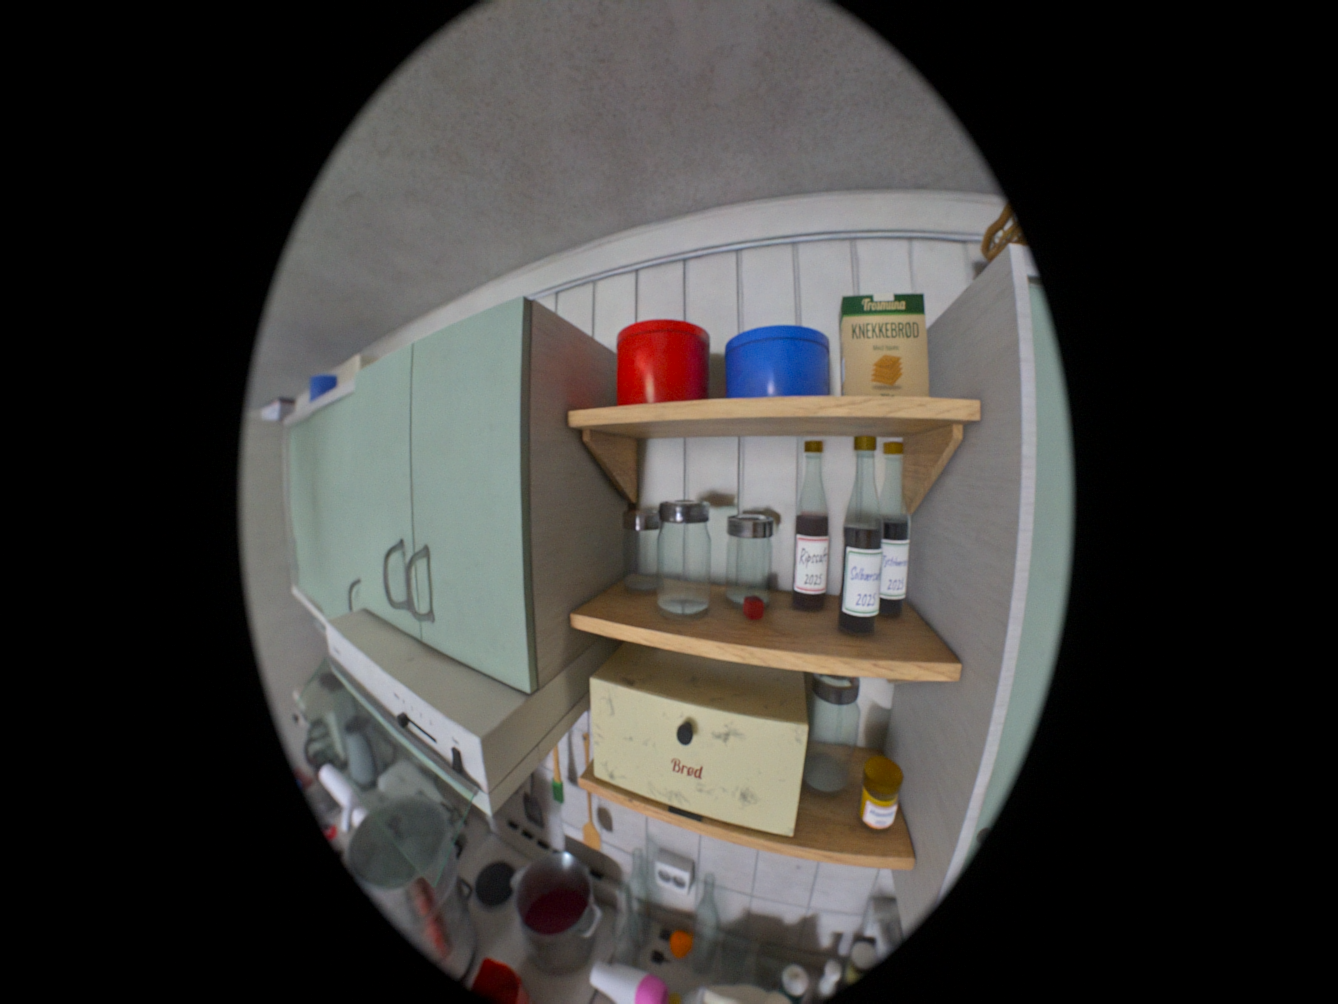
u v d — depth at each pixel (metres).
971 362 0.326
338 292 0.720
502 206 0.572
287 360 1.056
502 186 0.522
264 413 1.105
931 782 0.357
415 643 0.556
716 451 0.675
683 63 0.334
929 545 0.457
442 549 0.512
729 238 0.628
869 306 0.423
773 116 0.397
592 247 0.716
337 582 0.792
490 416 0.452
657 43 0.309
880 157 0.421
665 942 0.722
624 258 0.714
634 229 0.671
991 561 0.287
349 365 0.826
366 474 0.620
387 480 0.579
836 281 0.567
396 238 0.590
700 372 0.523
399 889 0.473
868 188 0.491
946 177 0.411
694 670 0.566
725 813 0.464
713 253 0.653
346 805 0.777
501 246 0.696
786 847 0.420
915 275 0.510
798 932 0.634
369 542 0.628
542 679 0.477
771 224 0.589
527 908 0.741
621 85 0.364
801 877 0.630
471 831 0.989
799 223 0.571
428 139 0.390
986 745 0.254
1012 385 0.247
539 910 0.746
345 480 0.725
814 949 0.617
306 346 0.984
